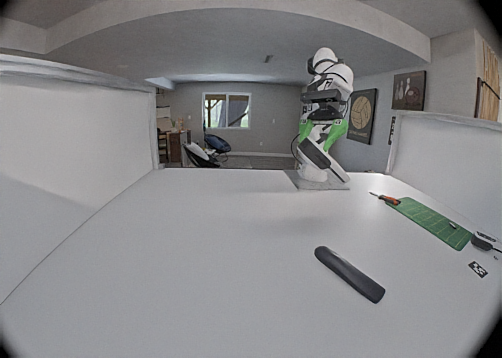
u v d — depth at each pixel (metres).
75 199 0.454
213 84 4.804
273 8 0.900
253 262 0.419
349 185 0.948
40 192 0.309
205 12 0.949
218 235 0.519
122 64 1.843
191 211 0.643
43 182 0.321
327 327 0.242
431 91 1.020
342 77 0.445
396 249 0.417
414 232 0.482
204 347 0.214
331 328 0.238
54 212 0.358
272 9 0.903
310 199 0.769
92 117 0.517
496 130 0.316
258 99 4.981
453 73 0.731
